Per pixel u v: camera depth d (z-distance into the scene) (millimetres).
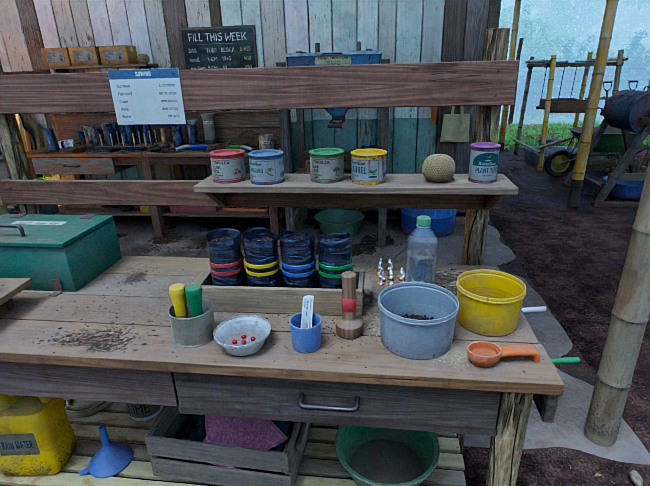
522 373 875
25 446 1276
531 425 1770
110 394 1043
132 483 1293
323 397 966
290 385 965
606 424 1629
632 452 1636
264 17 3747
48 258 1223
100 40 3984
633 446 1661
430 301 1033
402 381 885
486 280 1092
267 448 1310
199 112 3960
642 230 1381
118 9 3868
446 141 3872
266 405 995
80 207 4126
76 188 1406
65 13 3935
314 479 1289
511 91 1147
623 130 4804
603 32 3818
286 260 1086
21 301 1210
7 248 1227
